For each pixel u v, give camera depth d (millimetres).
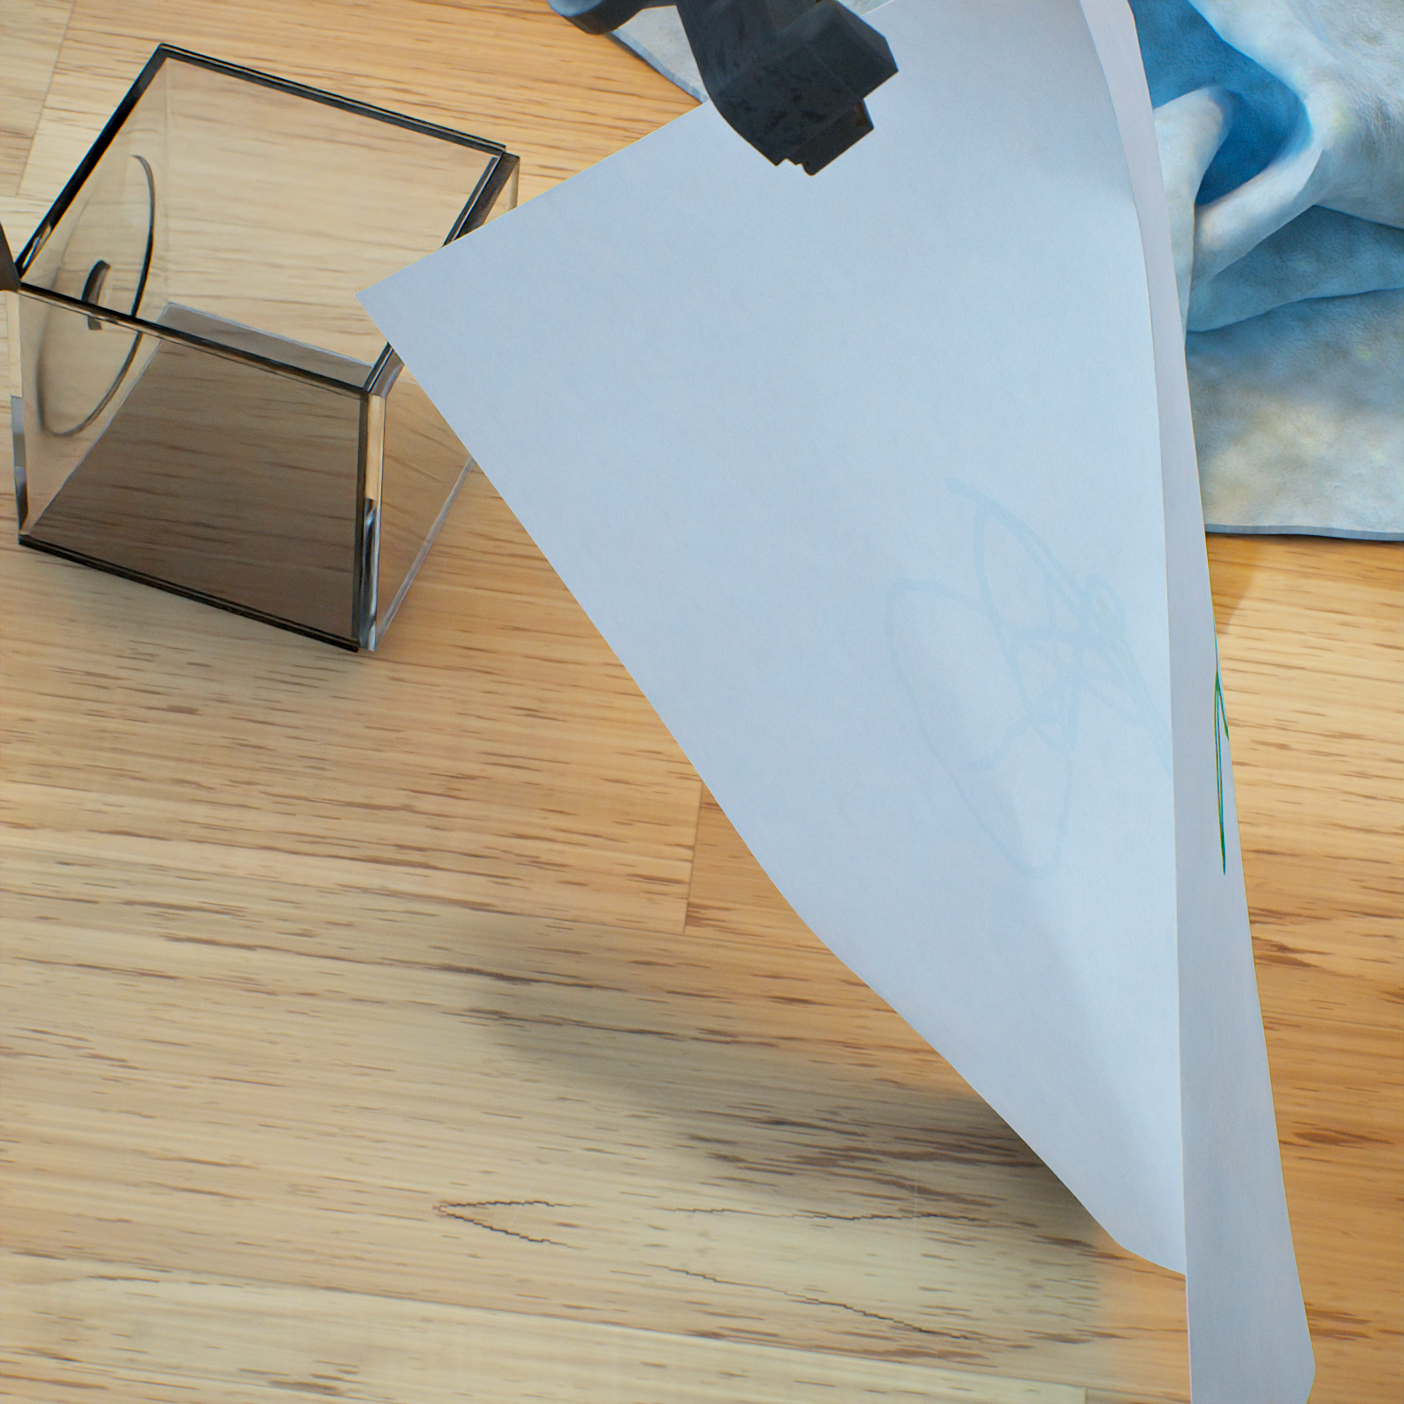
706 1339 762
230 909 815
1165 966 672
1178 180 917
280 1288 761
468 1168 782
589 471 744
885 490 680
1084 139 585
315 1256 766
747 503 713
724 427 704
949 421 654
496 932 817
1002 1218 785
